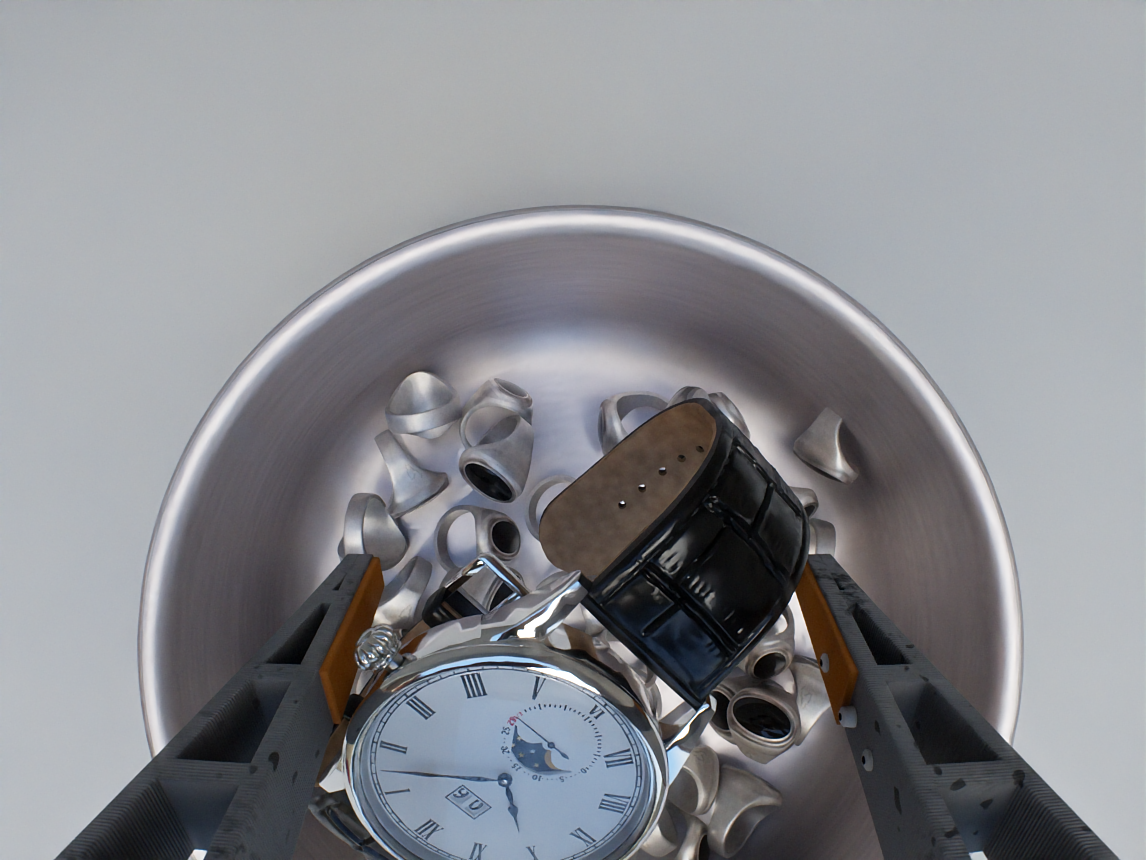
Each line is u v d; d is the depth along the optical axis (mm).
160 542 165
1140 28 266
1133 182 260
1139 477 249
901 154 262
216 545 185
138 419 255
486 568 220
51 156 266
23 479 254
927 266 257
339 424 229
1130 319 254
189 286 260
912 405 170
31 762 244
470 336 236
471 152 263
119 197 264
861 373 182
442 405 218
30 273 262
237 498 189
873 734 79
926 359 254
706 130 263
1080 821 63
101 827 64
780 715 204
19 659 247
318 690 85
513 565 240
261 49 269
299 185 263
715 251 172
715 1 269
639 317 234
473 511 227
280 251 261
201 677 179
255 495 199
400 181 263
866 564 230
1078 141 262
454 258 176
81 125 267
